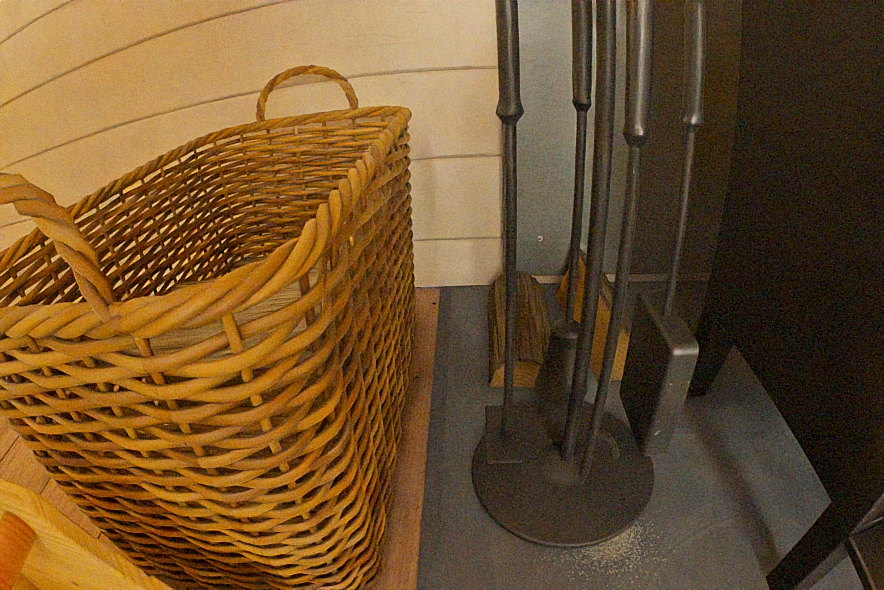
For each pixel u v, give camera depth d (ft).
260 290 0.615
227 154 2.108
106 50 1.957
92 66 1.999
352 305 0.961
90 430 0.699
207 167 2.024
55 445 0.746
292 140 2.129
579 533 1.302
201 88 2.142
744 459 1.480
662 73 1.980
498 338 2.084
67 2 1.756
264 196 2.280
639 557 1.225
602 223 1.062
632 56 0.677
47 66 1.947
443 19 1.986
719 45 1.862
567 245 2.505
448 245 2.630
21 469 1.494
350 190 0.902
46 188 2.400
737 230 1.395
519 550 1.301
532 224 2.449
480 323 2.379
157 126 2.240
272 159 2.173
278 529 0.872
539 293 2.393
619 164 2.251
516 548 1.308
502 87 0.915
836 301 0.897
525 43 1.956
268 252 2.443
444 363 2.125
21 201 0.441
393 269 1.575
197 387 0.630
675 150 2.187
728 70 1.926
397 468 1.640
